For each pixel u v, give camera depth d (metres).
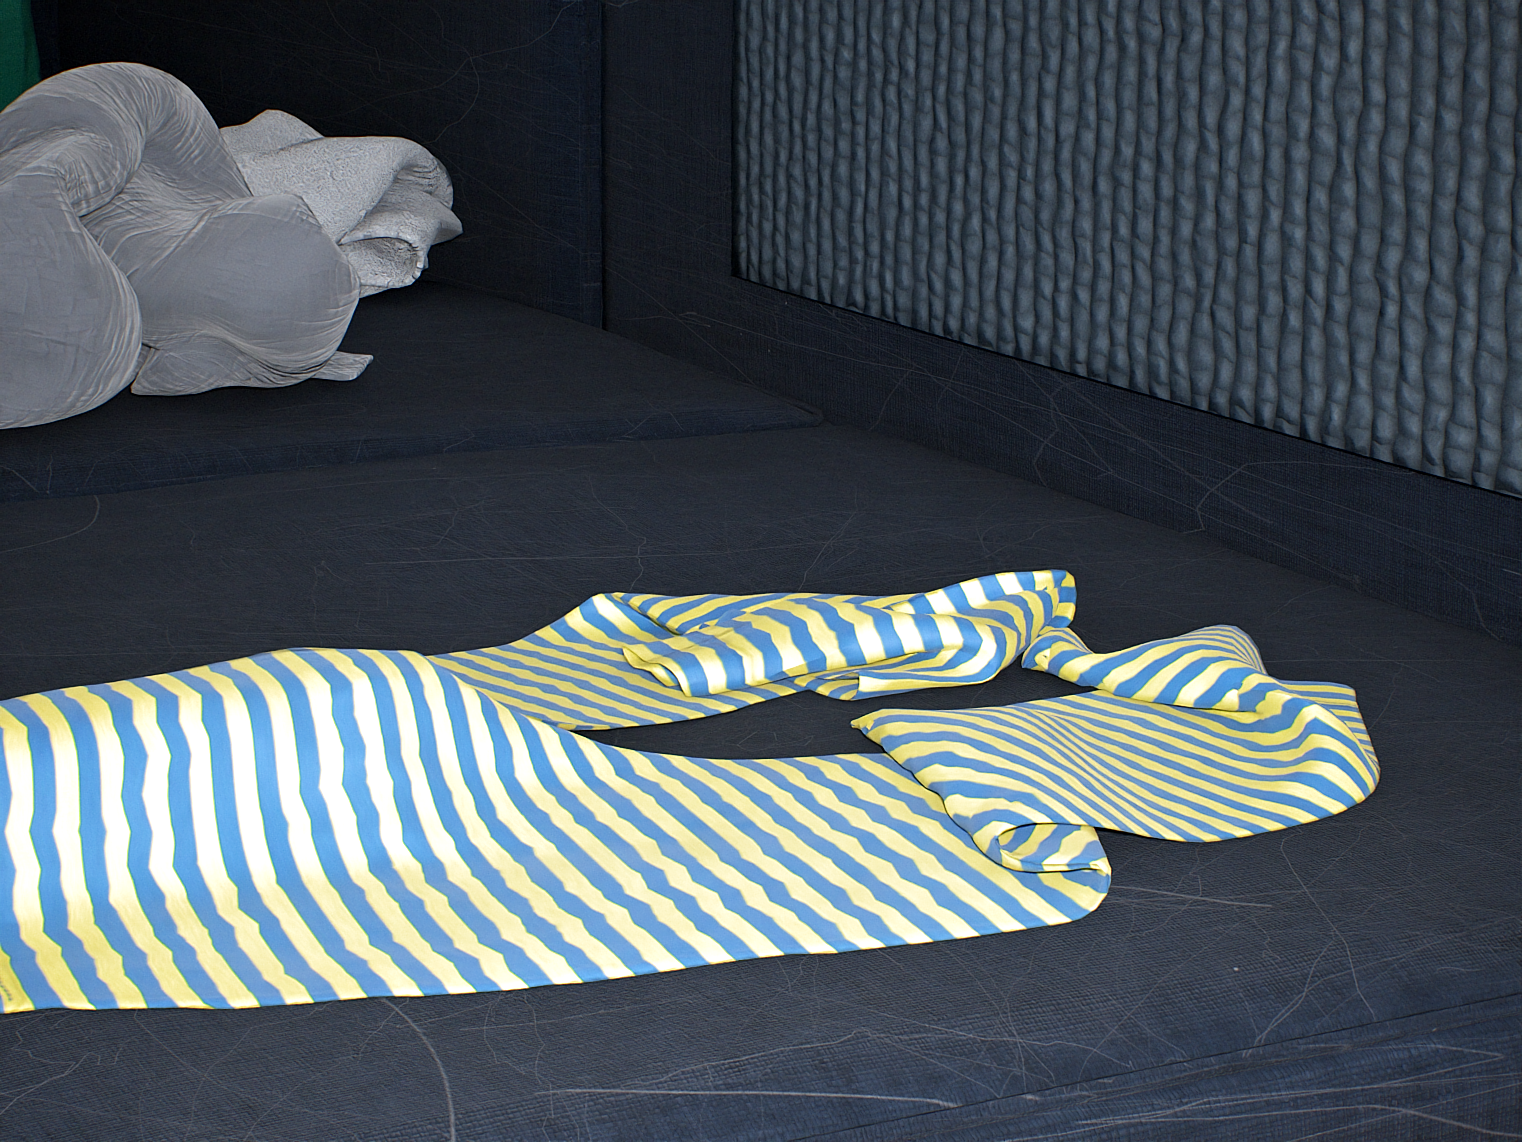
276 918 0.932
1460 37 1.272
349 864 0.962
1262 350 1.399
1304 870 0.978
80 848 0.937
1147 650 1.133
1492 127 1.261
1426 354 1.308
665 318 1.925
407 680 1.016
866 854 0.974
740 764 1.052
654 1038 0.860
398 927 0.930
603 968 0.900
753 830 0.991
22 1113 0.818
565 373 1.781
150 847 0.947
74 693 0.974
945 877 0.957
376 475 1.500
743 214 1.778
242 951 0.913
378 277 1.944
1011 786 0.976
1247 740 1.096
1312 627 1.265
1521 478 1.267
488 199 2.123
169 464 1.582
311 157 1.966
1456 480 1.300
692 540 1.420
